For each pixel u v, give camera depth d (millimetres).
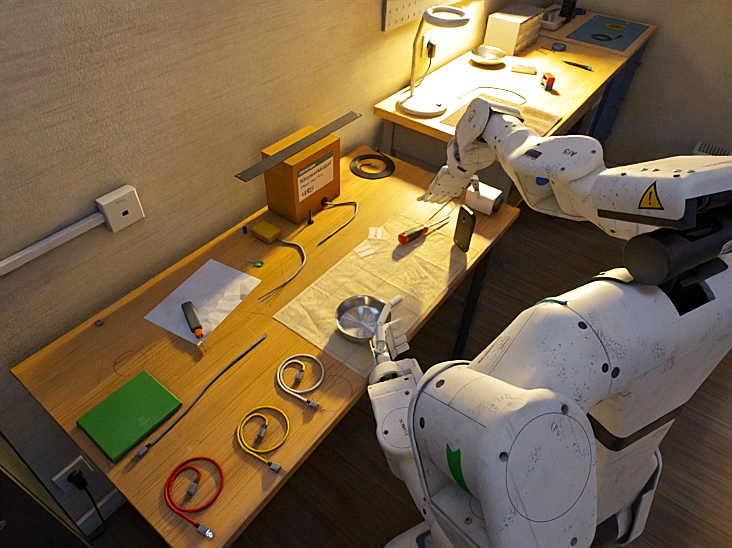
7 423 1099
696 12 2402
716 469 1706
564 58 2122
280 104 1358
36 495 674
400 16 1606
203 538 794
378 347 873
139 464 880
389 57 1689
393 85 1791
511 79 1930
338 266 1278
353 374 1036
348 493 1609
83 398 973
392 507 1581
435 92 1816
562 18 2441
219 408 967
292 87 1367
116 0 891
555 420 357
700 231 414
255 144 1349
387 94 1785
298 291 1209
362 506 1581
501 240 2599
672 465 1713
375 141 1864
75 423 933
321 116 1530
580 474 367
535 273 2418
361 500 1594
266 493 850
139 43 962
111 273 1150
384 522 1547
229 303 1172
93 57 903
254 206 1461
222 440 918
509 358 418
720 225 431
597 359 396
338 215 1441
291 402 982
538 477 352
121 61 949
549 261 2487
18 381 1075
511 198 2579
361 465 1680
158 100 1050
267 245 1332
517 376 396
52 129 901
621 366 406
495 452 341
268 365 1046
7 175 873
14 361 1046
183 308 1129
